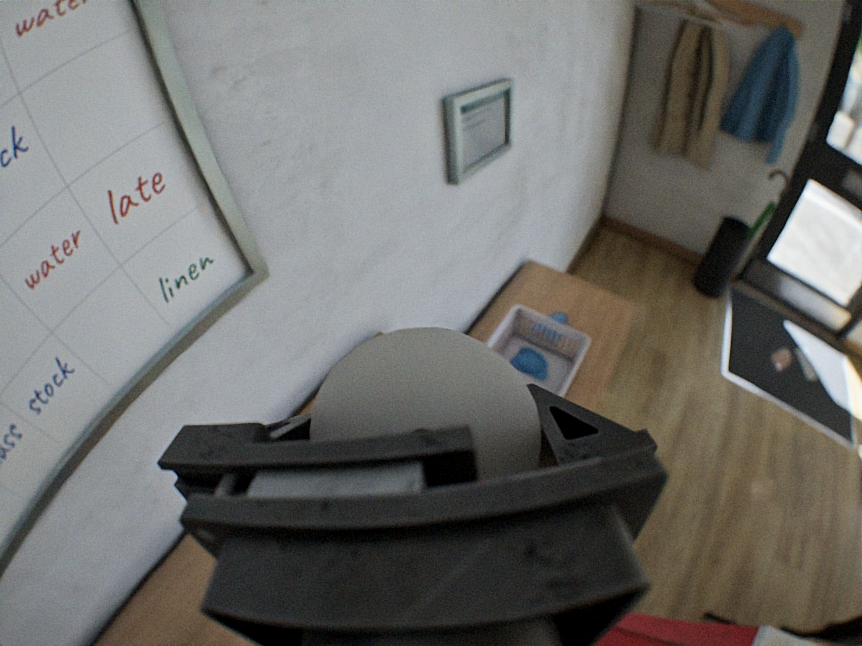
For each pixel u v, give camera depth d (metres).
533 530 0.052
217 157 0.238
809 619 0.528
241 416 0.385
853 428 0.974
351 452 0.071
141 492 0.277
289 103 0.268
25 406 0.144
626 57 1.230
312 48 0.251
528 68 0.581
